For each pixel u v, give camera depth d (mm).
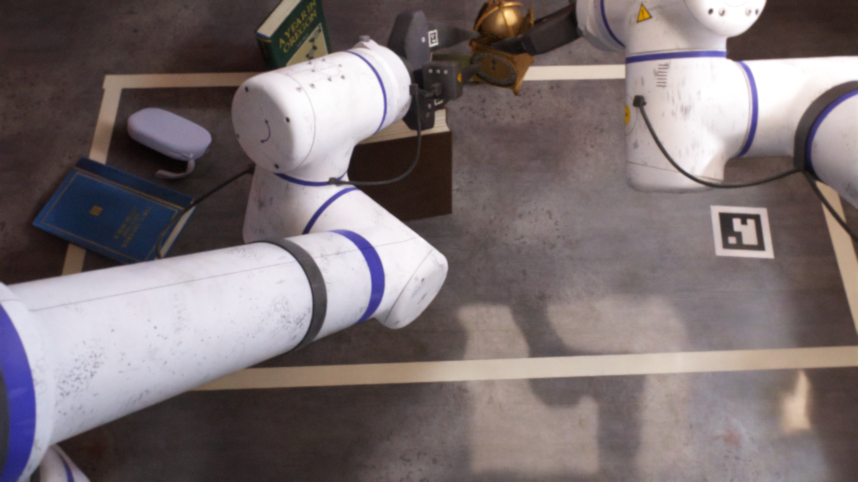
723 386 1146
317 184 792
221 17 1506
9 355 363
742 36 1458
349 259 673
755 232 1264
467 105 1396
